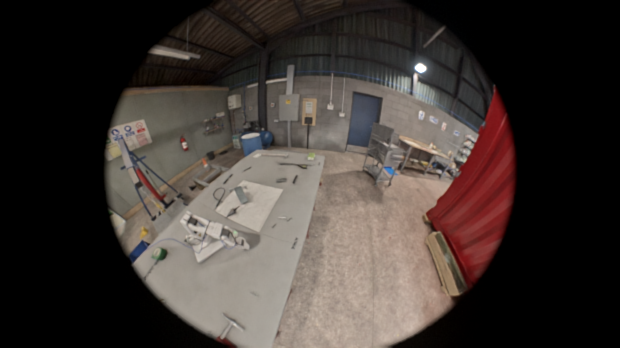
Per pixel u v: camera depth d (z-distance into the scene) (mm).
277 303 161
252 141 2125
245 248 325
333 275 695
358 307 353
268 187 735
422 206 1369
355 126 2990
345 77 2258
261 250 356
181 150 1685
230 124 3447
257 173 877
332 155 3153
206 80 2301
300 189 740
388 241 961
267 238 416
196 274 154
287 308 374
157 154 1002
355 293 487
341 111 2704
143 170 689
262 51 1718
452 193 691
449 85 1076
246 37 947
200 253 235
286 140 3515
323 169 2462
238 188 545
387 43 1140
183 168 1823
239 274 231
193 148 2091
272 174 876
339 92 2396
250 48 1592
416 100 1821
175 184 1490
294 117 2915
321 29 1299
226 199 586
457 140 1779
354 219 1341
